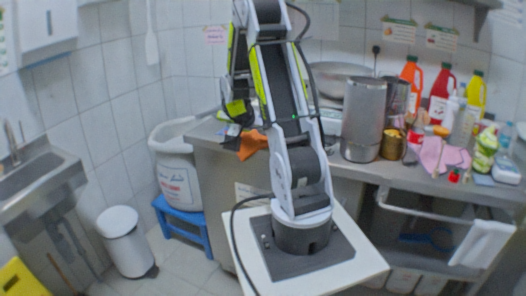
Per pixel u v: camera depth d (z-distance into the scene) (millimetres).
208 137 921
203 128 992
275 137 389
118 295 1201
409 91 792
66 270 1079
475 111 875
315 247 397
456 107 849
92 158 1217
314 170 380
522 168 930
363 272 377
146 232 1669
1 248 719
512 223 533
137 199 1563
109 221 1202
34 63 766
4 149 744
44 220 741
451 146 782
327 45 1186
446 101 925
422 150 770
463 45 894
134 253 1253
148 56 1377
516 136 902
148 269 1347
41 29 712
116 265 1277
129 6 1204
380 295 1048
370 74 886
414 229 964
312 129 391
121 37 1224
